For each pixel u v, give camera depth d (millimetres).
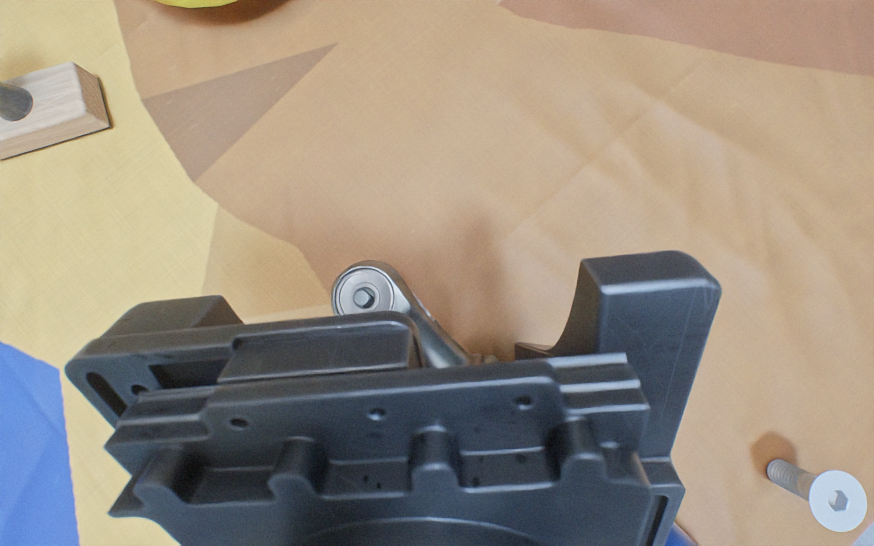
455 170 211
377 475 59
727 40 221
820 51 221
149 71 216
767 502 194
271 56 218
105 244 205
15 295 202
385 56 218
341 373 59
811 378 201
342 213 208
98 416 195
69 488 191
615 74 218
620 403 55
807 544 191
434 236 207
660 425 85
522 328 202
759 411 198
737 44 221
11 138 193
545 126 215
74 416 195
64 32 218
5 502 190
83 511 190
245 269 204
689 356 74
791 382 200
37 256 204
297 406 54
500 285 204
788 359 201
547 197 210
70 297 202
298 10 221
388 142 213
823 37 222
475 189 210
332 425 56
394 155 212
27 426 194
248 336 66
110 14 220
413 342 65
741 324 203
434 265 205
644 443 88
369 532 59
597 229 208
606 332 71
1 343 199
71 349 199
